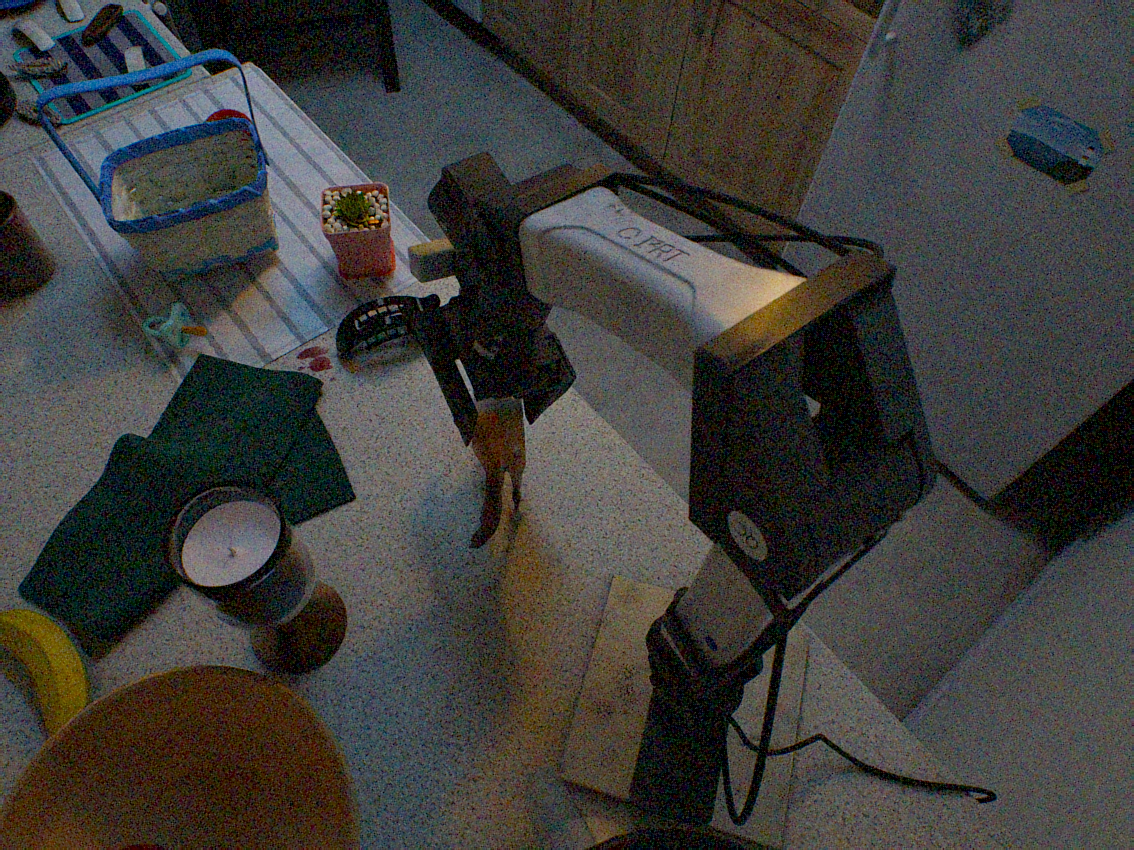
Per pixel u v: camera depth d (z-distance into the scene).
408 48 2.721
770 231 2.071
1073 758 0.785
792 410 0.310
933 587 1.724
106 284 0.917
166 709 0.618
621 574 0.748
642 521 0.778
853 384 0.336
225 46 2.696
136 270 0.929
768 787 0.643
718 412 0.317
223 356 0.866
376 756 0.654
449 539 0.761
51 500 0.767
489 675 0.693
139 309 0.897
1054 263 1.360
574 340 2.056
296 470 0.790
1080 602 1.295
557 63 2.410
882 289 0.324
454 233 0.557
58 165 1.022
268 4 2.842
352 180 1.021
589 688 0.681
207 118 0.979
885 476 0.337
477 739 0.664
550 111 2.560
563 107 2.573
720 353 0.304
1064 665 1.074
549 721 0.674
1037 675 1.137
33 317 0.887
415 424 0.829
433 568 0.744
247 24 2.771
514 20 2.473
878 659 1.634
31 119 1.071
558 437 0.826
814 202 1.725
